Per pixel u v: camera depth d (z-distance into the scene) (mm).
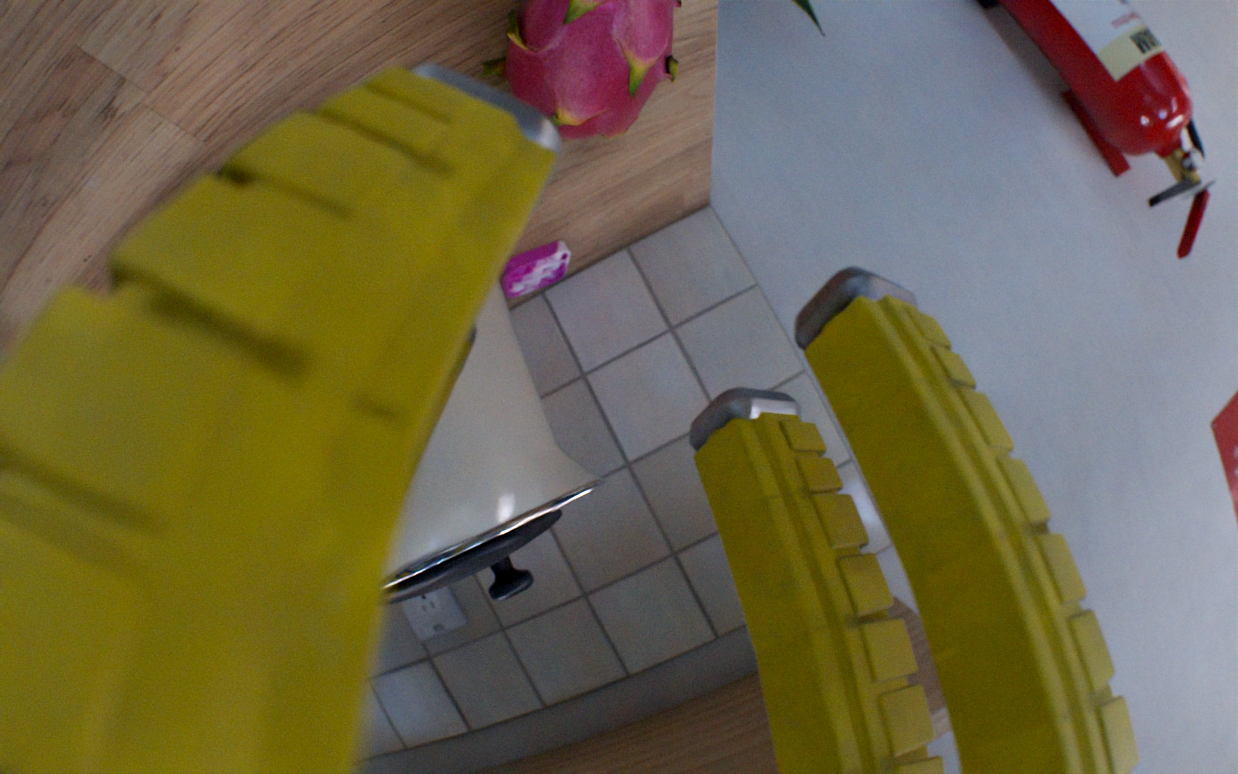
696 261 561
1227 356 464
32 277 170
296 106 206
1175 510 456
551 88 200
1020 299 521
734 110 589
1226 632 410
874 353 66
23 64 95
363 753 535
